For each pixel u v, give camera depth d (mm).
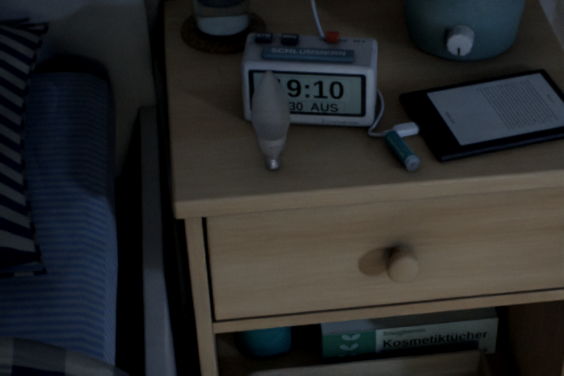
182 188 1108
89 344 1028
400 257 1156
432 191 1129
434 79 1250
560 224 1196
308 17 1338
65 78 1313
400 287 1217
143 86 1402
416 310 1244
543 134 1167
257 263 1168
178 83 1236
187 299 1676
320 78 1145
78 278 1082
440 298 1236
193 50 1283
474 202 1161
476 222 1178
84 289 1073
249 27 1312
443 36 1251
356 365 1536
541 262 1225
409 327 1548
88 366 852
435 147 1148
